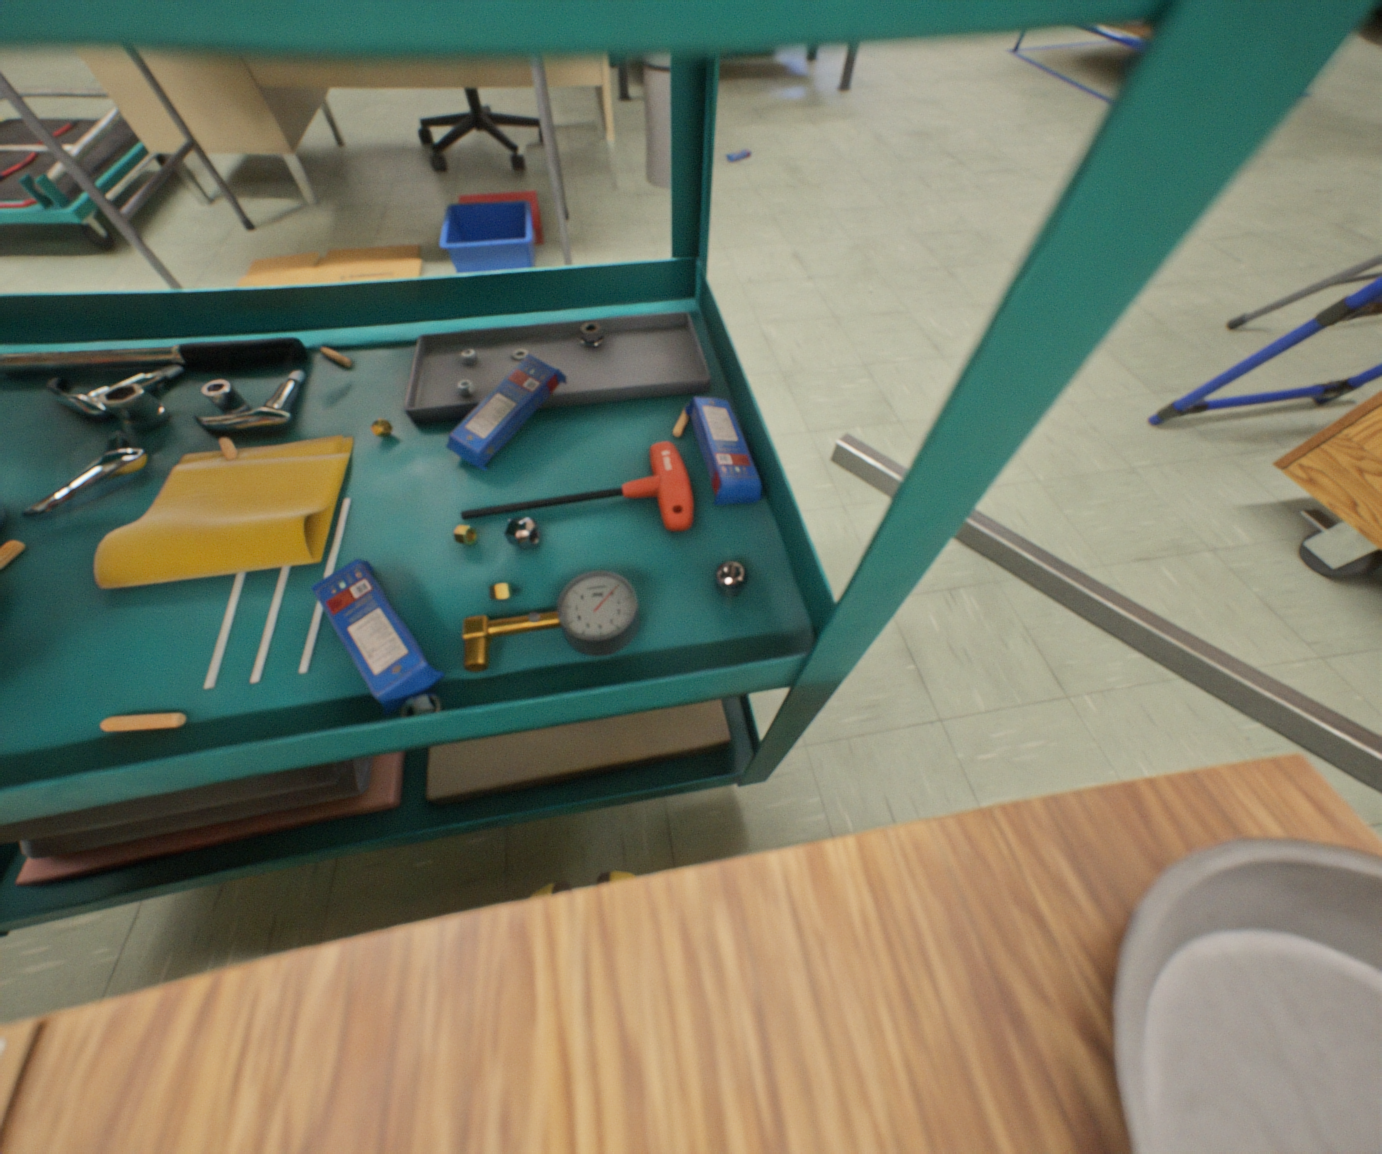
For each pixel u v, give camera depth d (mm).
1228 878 140
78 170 1168
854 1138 136
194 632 345
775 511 402
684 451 447
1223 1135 129
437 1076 142
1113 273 114
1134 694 847
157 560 352
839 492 1090
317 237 1695
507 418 426
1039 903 165
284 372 503
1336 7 83
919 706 831
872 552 198
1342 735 758
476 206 1542
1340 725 766
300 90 1815
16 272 1516
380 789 563
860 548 1008
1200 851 139
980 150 2204
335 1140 136
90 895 532
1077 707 833
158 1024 148
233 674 329
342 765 523
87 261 1564
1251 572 988
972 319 1475
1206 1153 127
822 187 1983
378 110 2373
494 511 399
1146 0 81
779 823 733
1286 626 924
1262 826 179
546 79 1503
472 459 423
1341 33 86
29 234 1638
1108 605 876
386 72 1582
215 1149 135
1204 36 83
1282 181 1985
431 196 1889
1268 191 1940
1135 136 92
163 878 539
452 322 556
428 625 350
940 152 2192
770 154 2167
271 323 534
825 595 323
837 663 298
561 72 1640
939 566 987
